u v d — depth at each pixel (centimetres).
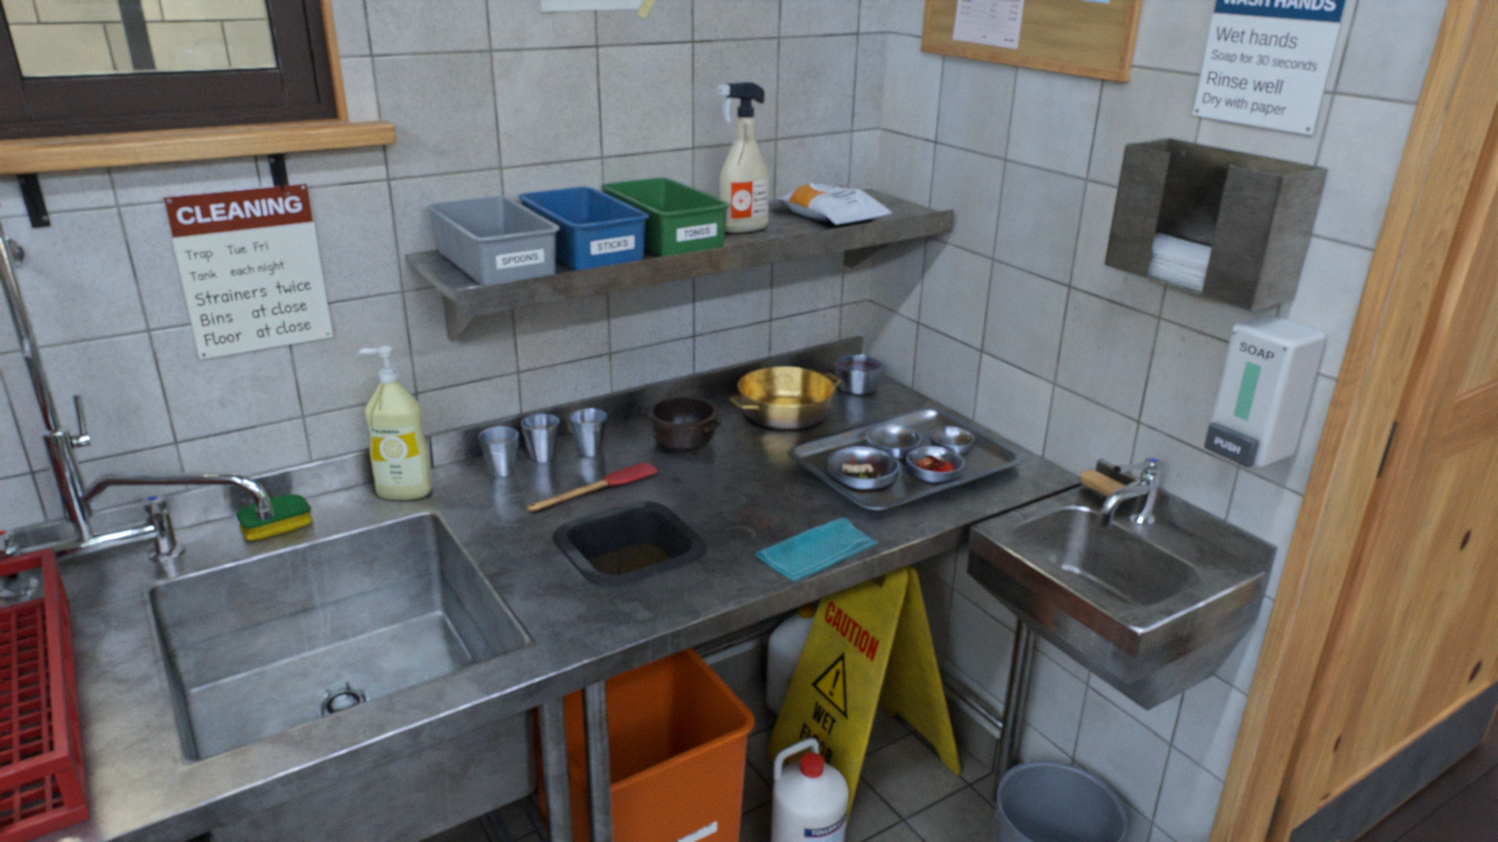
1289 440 162.6
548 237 170.3
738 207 198.3
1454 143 142.5
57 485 160.1
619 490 194.7
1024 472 203.9
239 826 138.0
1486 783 249.0
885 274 242.0
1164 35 169.7
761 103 194.9
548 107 189.6
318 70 169.2
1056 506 191.7
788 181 224.3
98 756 132.2
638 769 221.9
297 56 167.4
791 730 243.5
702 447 211.1
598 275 176.6
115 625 156.0
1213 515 180.5
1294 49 152.4
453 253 177.4
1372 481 169.1
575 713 207.2
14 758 129.6
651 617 159.5
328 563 180.0
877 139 233.1
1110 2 175.7
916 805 238.3
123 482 159.7
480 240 163.9
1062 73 188.0
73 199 156.1
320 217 175.5
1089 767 220.8
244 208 168.3
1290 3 151.5
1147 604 183.5
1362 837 233.3
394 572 187.4
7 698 139.9
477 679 146.0
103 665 147.8
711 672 201.9
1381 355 154.4
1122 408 192.8
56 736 121.2
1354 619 182.9
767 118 215.6
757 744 254.8
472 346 198.8
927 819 234.7
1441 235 150.4
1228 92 162.1
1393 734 221.6
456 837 228.0
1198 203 170.0
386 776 147.8
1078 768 212.7
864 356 241.5
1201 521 181.8
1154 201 164.8
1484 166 151.2
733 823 198.0
